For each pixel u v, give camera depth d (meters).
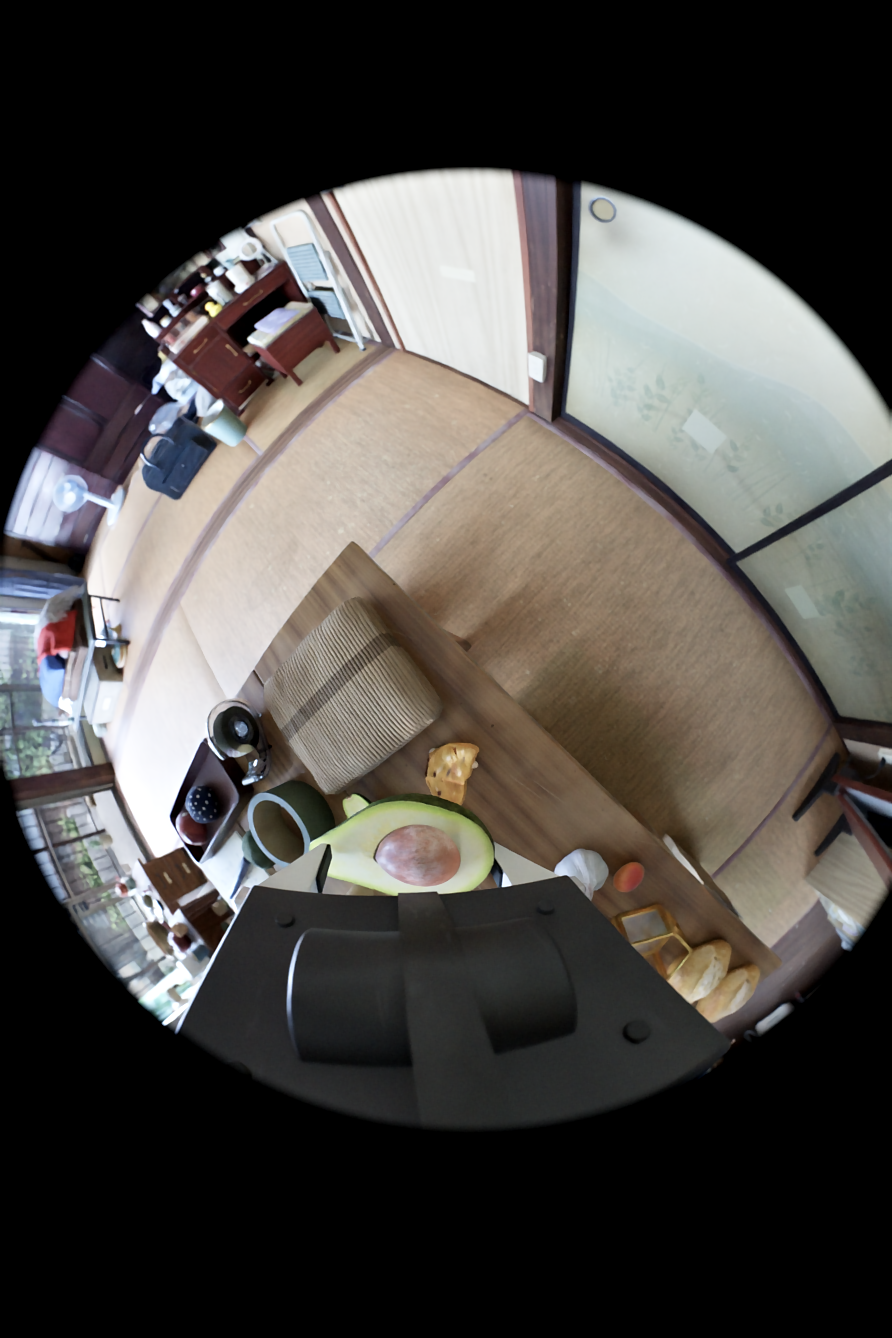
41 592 1.181
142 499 1.487
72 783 1.008
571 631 0.963
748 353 0.314
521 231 0.318
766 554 0.685
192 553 1.280
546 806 0.279
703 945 0.225
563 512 0.984
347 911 0.076
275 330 0.857
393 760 0.305
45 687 0.826
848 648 0.553
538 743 0.284
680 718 0.888
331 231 0.453
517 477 1.015
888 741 0.470
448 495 1.050
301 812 0.273
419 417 1.094
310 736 0.280
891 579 0.313
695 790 0.862
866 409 0.176
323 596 0.327
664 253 0.233
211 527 1.265
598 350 0.609
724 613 0.877
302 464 1.176
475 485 1.037
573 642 0.960
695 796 0.860
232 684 1.171
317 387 1.212
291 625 0.333
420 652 0.306
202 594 1.241
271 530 1.178
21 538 0.965
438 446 1.071
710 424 0.555
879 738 0.513
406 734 0.268
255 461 1.238
